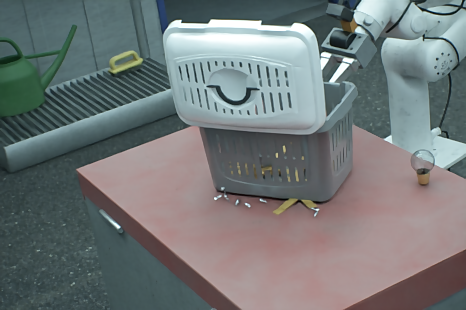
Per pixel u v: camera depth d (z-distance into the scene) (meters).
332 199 1.967
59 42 4.197
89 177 2.194
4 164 3.737
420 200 1.919
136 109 3.903
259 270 1.779
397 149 2.118
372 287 1.687
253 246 1.853
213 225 1.940
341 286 1.702
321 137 1.880
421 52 2.299
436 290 1.748
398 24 2.181
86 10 4.205
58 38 4.188
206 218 1.967
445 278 1.750
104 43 4.298
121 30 4.326
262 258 1.812
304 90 1.774
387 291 1.685
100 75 4.194
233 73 1.814
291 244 1.841
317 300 1.676
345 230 1.859
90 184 2.182
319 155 1.899
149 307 2.127
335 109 1.898
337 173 1.969
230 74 1.818
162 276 1.983
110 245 2.218
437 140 2.555
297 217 1.924
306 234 1.865
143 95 3.937
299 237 1.859
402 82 2.391
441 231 1.813
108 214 2.144
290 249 1.827
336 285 1.707
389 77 2.401
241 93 1.829
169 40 1.849
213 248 1.865
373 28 2.138
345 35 2.117
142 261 2.060
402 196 1.942
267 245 1.849
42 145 3.746
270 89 1.787
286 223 1.910
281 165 1.942
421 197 1.929
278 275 1.757
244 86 1.819
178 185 2.105
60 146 3.786
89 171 2.220
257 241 1.866
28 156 3.731
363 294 1.673
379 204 1.926
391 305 1.701
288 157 1.926
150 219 1.993
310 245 1.830
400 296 1.705
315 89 1.783
